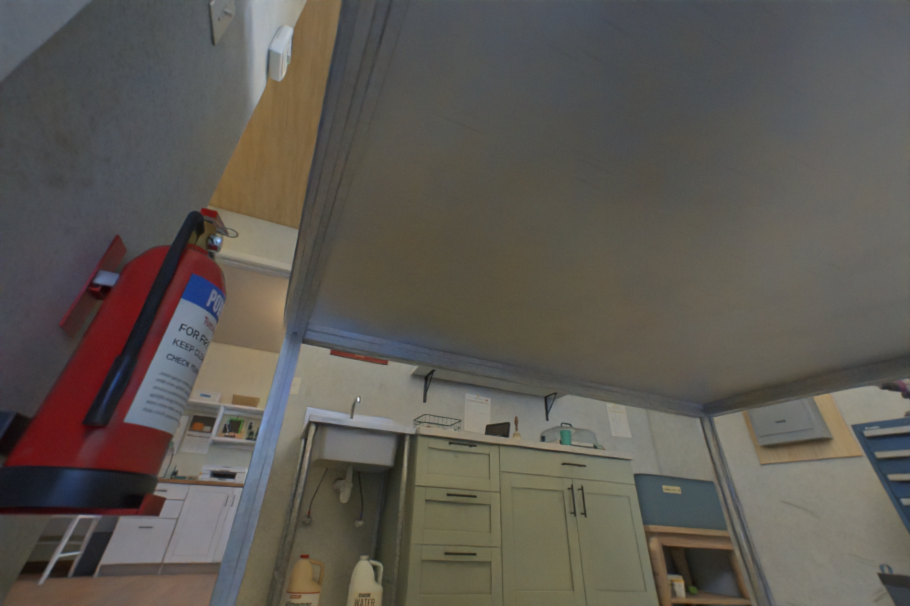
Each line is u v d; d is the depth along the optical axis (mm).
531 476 2301
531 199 513
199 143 757
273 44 1077
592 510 2356
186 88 646
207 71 712
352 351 883
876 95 382
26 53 323
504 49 355
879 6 322
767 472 2677
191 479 4272
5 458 426
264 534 2167
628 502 2477
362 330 870
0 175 348
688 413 1205
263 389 5176
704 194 493
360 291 728
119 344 448
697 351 898
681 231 553
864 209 507
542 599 2008
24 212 382
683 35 340
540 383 1024
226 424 4660
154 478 444
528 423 3134
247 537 639
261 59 1034
